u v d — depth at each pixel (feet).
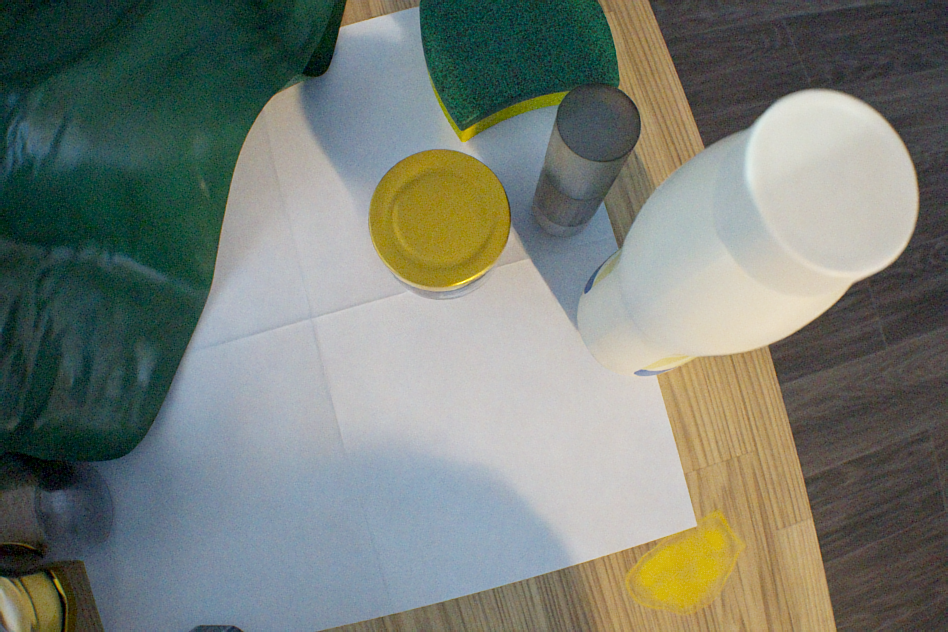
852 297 4.319
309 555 1.273
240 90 1.215
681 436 1.301
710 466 1.295
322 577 1.269
